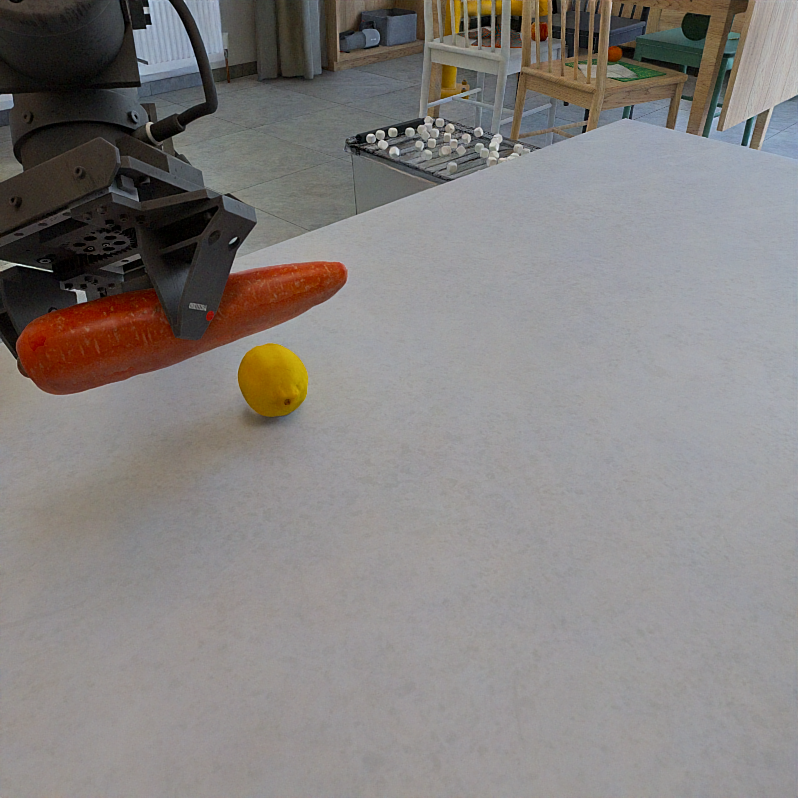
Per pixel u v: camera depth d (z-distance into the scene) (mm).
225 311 360
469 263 844
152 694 410
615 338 718
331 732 394
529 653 435
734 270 839
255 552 494
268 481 549
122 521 515
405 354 690
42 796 366
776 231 928
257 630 445
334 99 4087
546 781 375
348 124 3722
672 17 4516
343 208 2855
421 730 396
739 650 439
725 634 447
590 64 2534
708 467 569
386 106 3992
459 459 572
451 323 736
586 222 942
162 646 435
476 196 1007
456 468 564
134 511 523
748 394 647
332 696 411
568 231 919
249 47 4423
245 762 381
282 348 601
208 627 446
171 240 347
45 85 332
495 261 849
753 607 464
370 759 383
